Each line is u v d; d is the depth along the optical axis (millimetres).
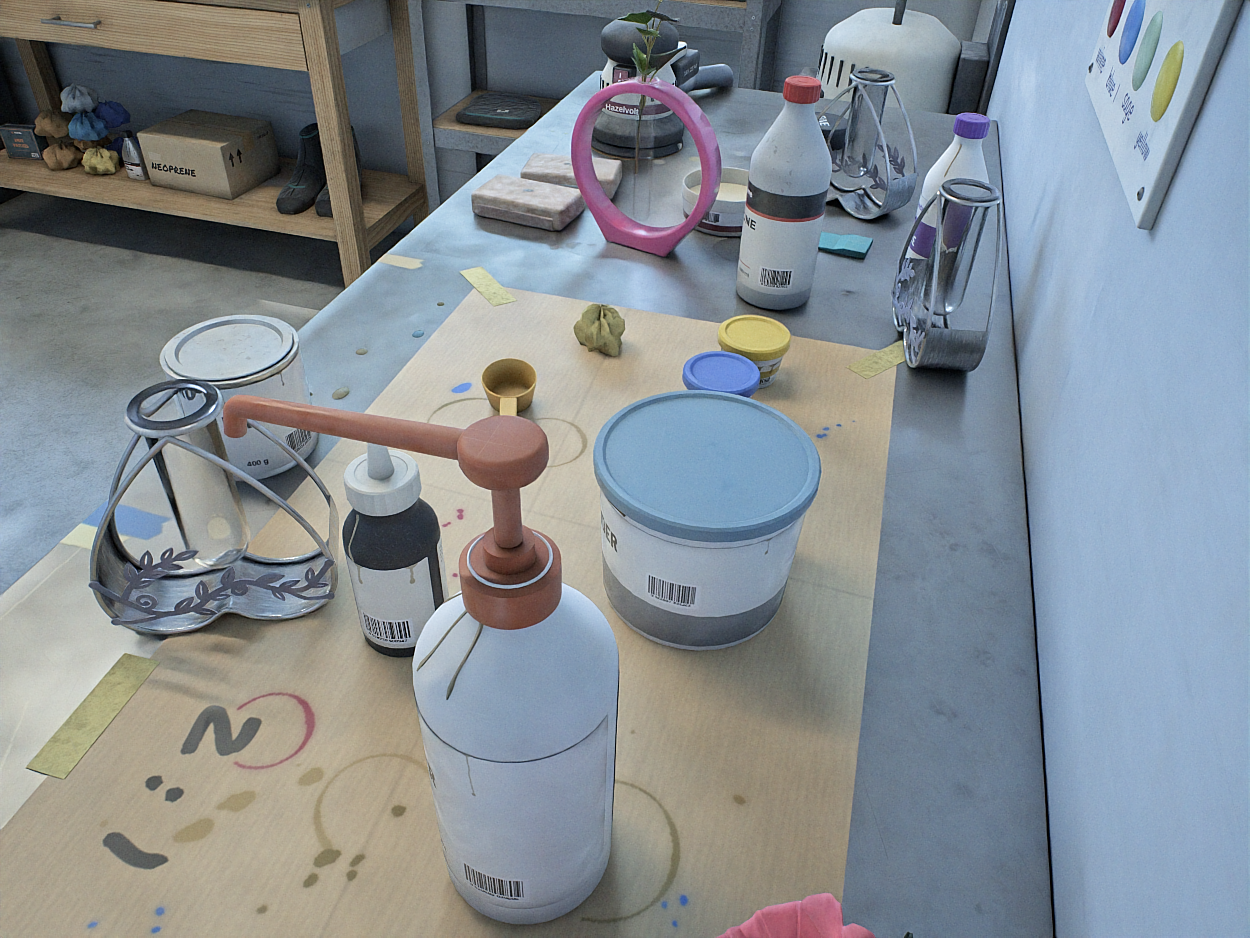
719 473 512
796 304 870
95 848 438
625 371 780
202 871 432
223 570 575
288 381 634
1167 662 368
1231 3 434
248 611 546
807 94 764
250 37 2224
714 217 981
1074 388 604
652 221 1021
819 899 159
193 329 649
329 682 520
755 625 546
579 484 663
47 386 2298
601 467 510
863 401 757
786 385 772
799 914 159
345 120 2326
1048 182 846
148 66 2939
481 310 853
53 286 2698
